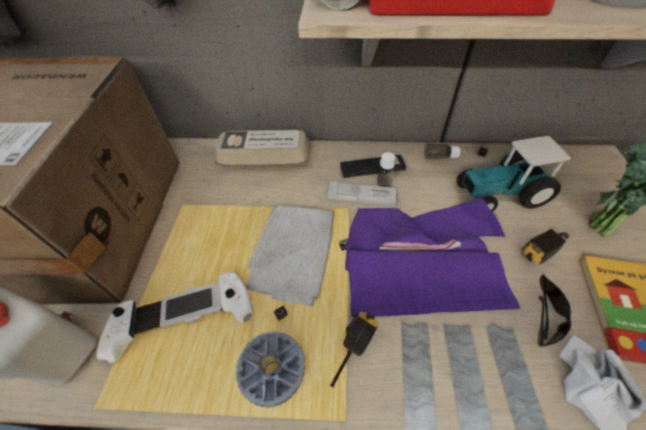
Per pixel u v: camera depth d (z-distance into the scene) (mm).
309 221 759
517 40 728
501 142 945
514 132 917
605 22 484
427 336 601
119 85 652
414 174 869
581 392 513
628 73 774
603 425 494
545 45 734
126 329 574
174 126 954
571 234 740
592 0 534
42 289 602
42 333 474
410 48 752
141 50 784
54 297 629
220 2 696
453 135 934
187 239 743
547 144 730
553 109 856
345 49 760
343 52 766
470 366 567
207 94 868
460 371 563
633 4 509
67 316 603
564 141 933
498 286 660
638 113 854
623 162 885
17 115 549
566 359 558
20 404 543
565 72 779
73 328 531
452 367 567
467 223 760
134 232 693
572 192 820
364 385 553
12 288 598
